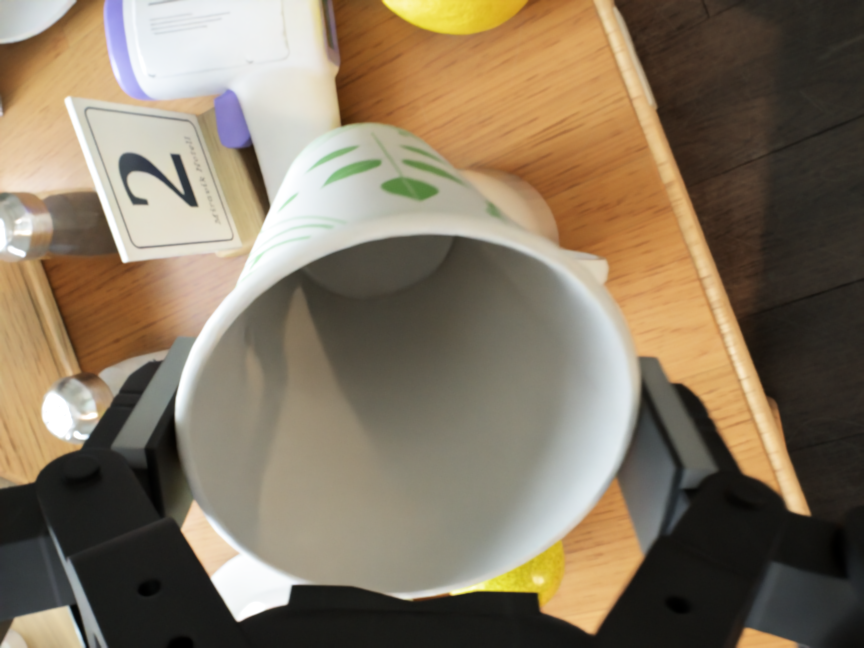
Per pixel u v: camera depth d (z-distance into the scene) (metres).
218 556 0.441
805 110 0.925
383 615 0.087
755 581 0.087
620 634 0.079
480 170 0.308
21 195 0.357
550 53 0.318
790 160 0.941
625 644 0.077
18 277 0.448
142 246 0.307
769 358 0.989
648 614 0.081
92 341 0.454
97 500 0.099
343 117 0.362
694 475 0.114
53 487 0.101
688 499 0.113
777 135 0.942
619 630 0.079
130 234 0.303
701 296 0.310
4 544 0.098
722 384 0.312
